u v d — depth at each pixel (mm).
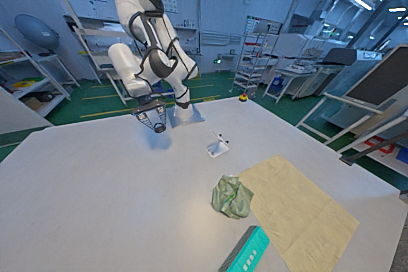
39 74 2298
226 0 3388
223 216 386
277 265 305
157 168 511
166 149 600
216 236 345
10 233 312
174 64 537
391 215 414
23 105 1152
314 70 2712
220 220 377
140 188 439
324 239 352
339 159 619
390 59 1012
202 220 374
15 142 1311
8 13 2030
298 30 5474
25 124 1250
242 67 5451
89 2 2312
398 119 1034
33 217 345
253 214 396
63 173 460
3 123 1157
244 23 4080
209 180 484
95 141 607
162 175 487
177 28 3216
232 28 4018
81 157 525
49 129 650
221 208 365
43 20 2267
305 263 309
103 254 299
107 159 527
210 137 696
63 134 628
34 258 282
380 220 400
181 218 374
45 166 477
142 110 399
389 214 417
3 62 1311
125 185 443
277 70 2439
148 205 397
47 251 293
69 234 323
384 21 7827
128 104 2275
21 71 1974
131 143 615
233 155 598
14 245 295
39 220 341
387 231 375
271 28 1995
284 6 4295
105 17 2604
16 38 2049
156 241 327
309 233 362
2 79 1634
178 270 287
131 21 382
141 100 388
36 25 1995
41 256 285
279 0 4061
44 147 551
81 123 717
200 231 352
